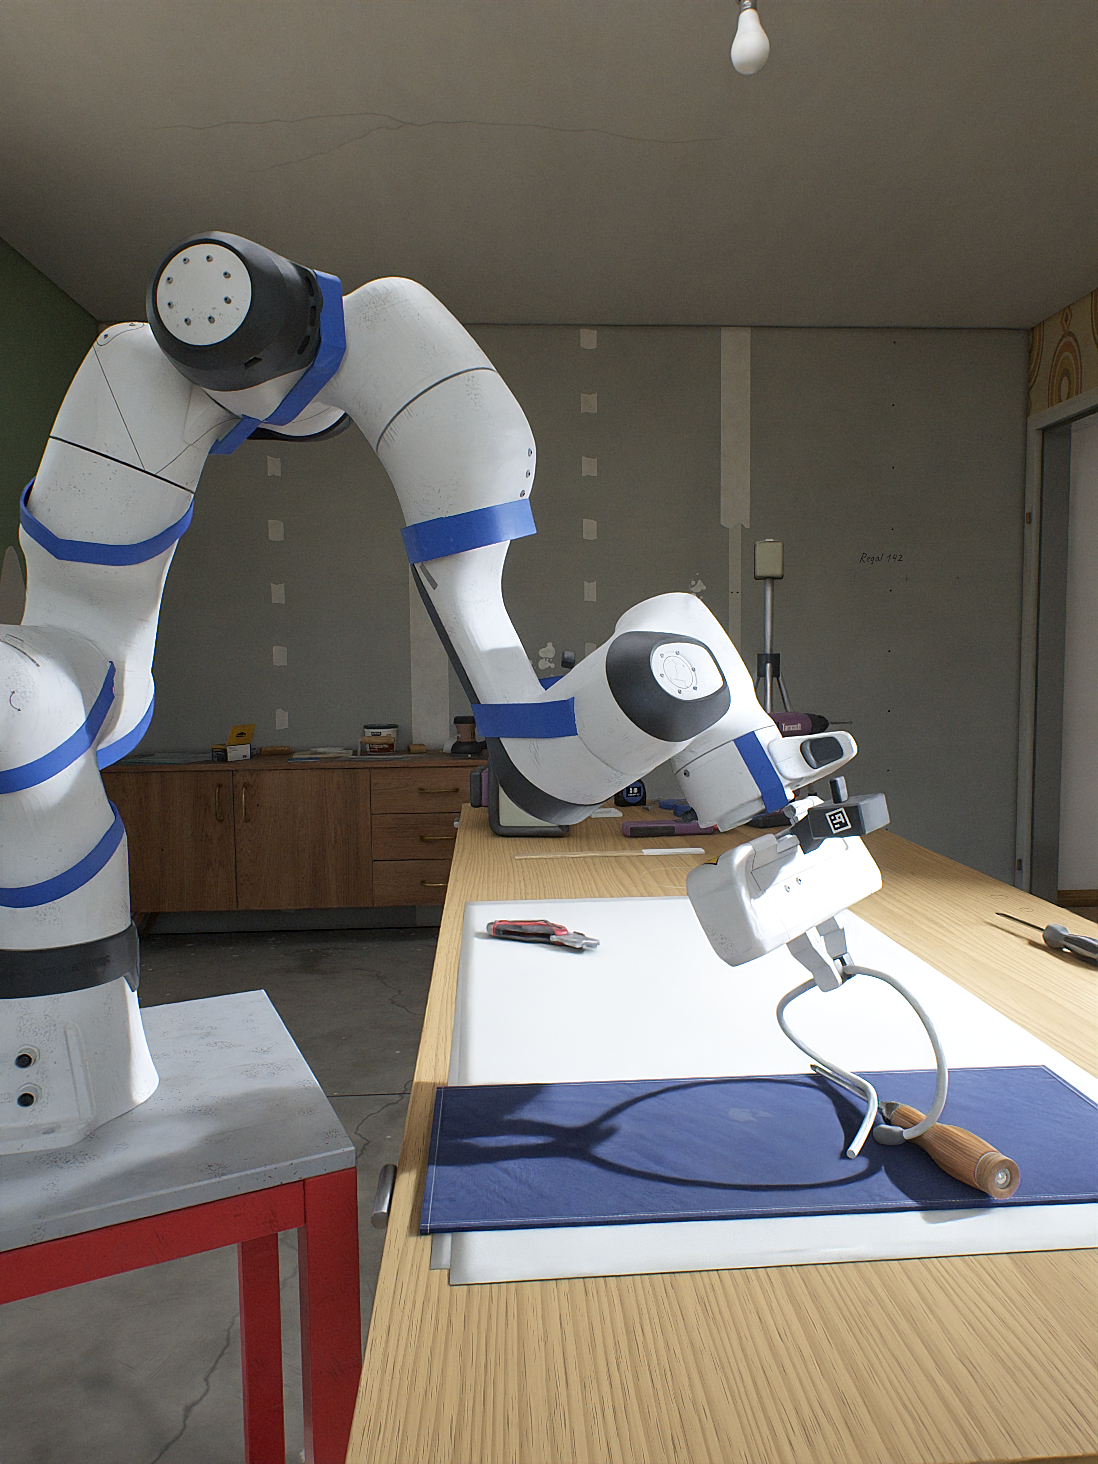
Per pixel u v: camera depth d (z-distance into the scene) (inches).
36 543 28.91
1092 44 83.68
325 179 105.92
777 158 102.45
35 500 28.91
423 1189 25.88
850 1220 24.19
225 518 152.08
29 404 126.00
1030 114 94.53
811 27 81.03
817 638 159.21
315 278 26.70
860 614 159.34
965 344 157.03
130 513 28.98
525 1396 18.61
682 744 27.15
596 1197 25.11
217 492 151.71
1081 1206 24.69
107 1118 30.15
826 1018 37.57
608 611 156.81
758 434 156.11
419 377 26.92
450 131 96.50
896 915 52.29
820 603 158.80
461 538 27.86
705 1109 29.90
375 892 141.65
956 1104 30.05
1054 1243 23.16
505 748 29.50
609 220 116.66
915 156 102.33
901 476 158.02
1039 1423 17.82
